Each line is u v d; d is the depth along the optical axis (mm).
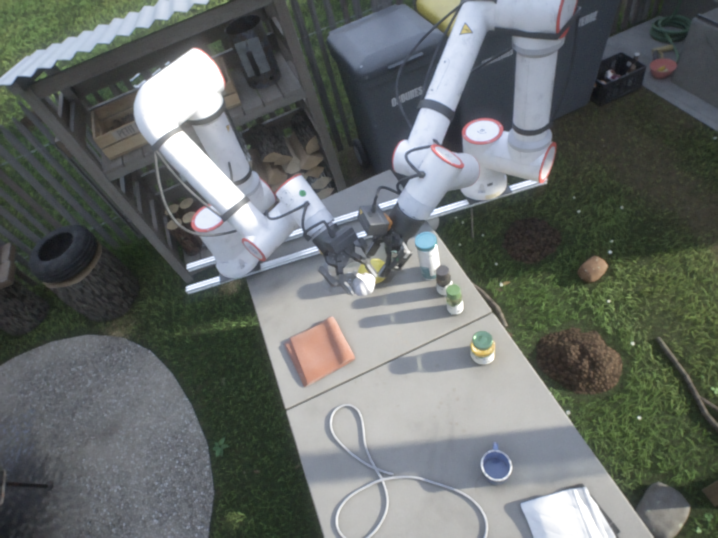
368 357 1268
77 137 2048
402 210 996
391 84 2245
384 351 1268
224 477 2034
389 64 2137
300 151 2591
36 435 2364
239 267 1486
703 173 2428
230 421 2186
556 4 936
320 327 1343
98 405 2392
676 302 2054
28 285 3082
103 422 2325
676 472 1685
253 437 2115
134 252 3023
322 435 1167
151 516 1995
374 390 1208
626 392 1886
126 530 1982
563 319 2132
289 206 1109
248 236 1153
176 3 1871
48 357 2660
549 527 932
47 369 2609
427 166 932
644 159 2590
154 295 2776
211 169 1111
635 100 2887
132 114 2260
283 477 1980
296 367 1290
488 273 2364
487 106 2600
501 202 2627
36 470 2244
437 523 998
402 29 2237
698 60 2664
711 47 2558
